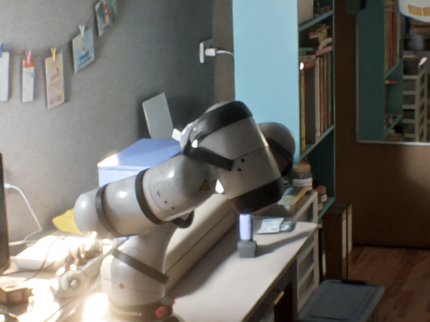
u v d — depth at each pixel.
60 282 2.849
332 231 4.657
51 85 3.309
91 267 2.916
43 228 3.323
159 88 4.164
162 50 4.175
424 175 5.264
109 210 2.244
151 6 4.051
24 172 3.195
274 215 3.839
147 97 4.055
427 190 5.276
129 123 3.908
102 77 3.674
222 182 2.096
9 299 2.733
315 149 4.762
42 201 3.309
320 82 4.462
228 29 4.916
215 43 4.756
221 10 4.812
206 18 4.631
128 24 3.859
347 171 5.374
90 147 3.611
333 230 4.654
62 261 2.997
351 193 5.394
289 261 3.010
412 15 4.984
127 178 2.260
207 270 2.952
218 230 3.159
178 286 2.843
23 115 3.174
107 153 3.741
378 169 5.325
